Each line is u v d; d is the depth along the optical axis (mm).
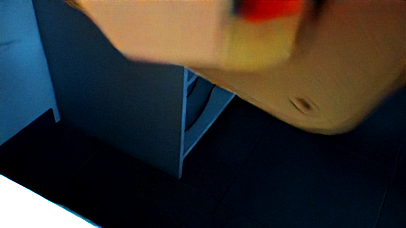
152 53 56
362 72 58
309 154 1552
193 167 1463
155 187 1393
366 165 1540
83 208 1318
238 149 1539
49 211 329
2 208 328
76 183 1379
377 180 1497
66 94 1438
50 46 1320
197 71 77
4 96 1295
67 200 1334
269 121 1654
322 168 1512
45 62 1385
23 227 319
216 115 1512
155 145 1365
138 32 50
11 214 325
